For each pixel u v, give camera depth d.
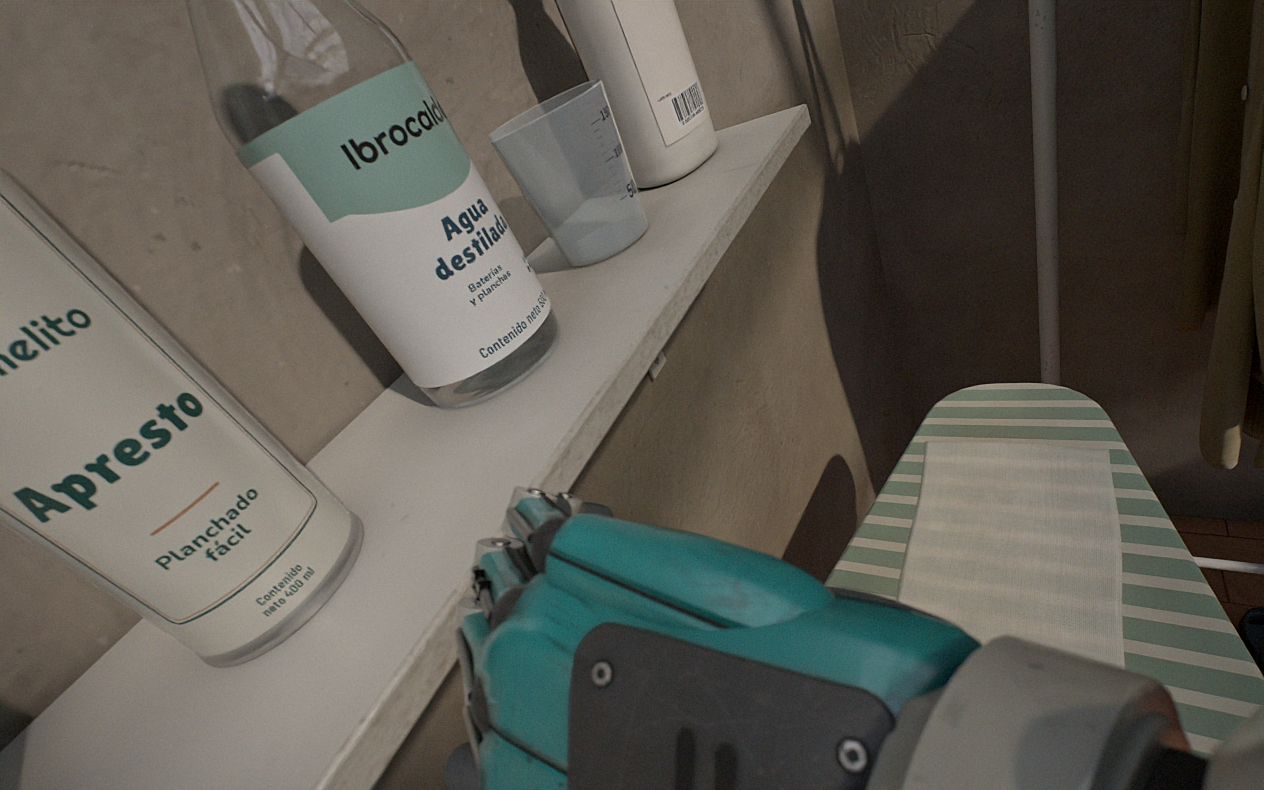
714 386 0.602
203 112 0.241
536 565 0.092
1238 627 1.069
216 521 0.158
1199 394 1.105
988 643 0.060
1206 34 0.680
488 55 0.365
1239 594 1.140
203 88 0.242
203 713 0.164
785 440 0.759
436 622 0.155
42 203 0.203
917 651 0.063
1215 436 0.662
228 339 0.248
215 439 0.160
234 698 0.163
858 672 0.063
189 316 0.237
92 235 0.213
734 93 0.653
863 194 1.092
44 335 0.131
